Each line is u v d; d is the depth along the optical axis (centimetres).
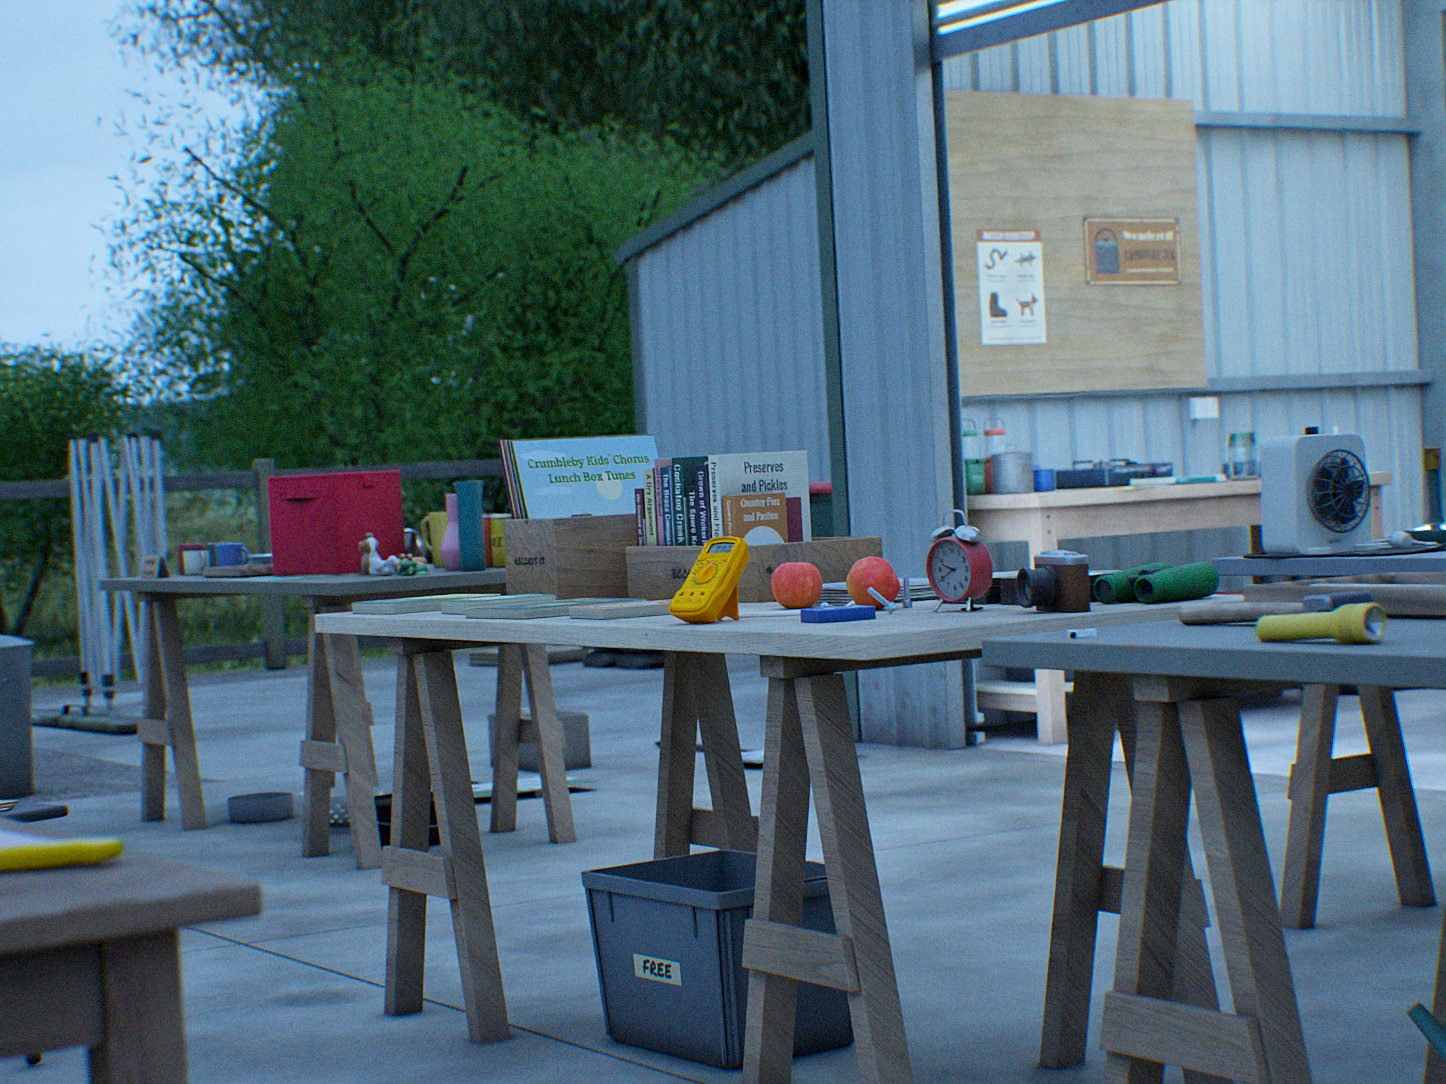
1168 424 1053.1
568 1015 500.0
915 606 426.5
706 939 446.4
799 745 393.4
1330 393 1100.2
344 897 661.4
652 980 461.3
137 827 828.1
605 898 470.4
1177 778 325.1
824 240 964.9
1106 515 937.4
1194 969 409.1
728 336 1580.2
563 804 742.1
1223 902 314.5
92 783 968.7
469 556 724.1
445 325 1892.8
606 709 1164.6
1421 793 747.5
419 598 509.7
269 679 1475.7
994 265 996.6
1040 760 879.2
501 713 761.8
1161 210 1040.9
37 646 1959.7
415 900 505.5
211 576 797.2
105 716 1195.4
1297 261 1090.8
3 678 926.5
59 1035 184.5
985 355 994.4
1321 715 551.7
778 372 1536.5
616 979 470.7
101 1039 186.1
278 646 1554.9
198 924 184.5
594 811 806.9
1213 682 320.1
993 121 997.0
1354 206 1108.2
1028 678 959.1
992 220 996.5
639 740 1018.6
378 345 1887.8
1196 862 644.4
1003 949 543.6
